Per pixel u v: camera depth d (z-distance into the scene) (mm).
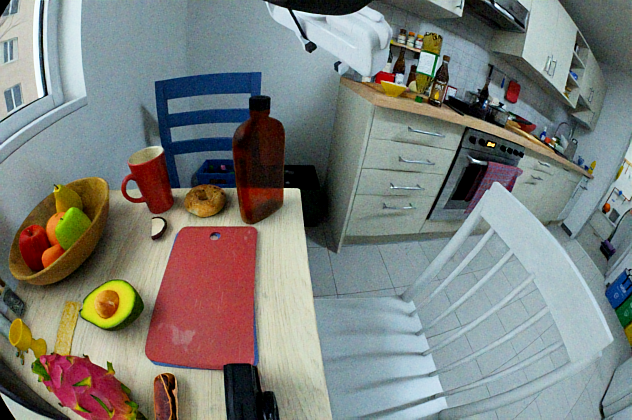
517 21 739
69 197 234
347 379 412
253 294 270
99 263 244
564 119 1500
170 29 684
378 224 1199
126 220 332
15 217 137
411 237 1435
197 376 175
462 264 429
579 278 165
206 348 199
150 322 201
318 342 238
